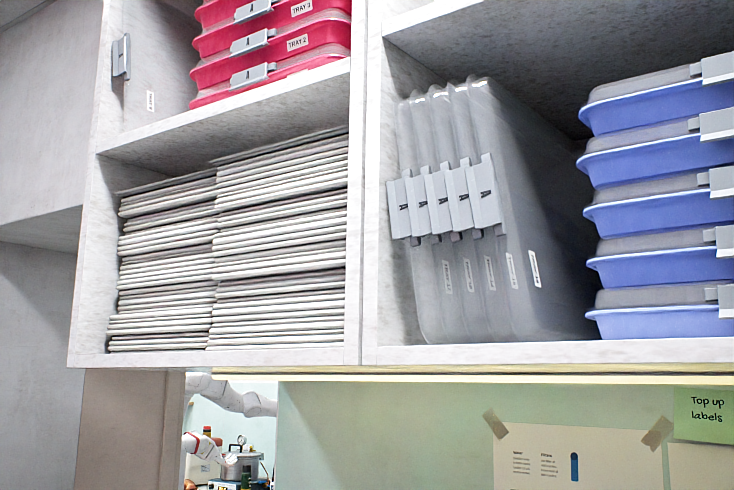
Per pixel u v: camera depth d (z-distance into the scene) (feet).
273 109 2.487
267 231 2.347
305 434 3.617
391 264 2.038
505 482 2.923
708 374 2.069
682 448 2.542
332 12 2.425
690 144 1.590
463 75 2.380
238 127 2.666
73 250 7.208
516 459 2.913
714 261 1.530
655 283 1.607
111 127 3.080
